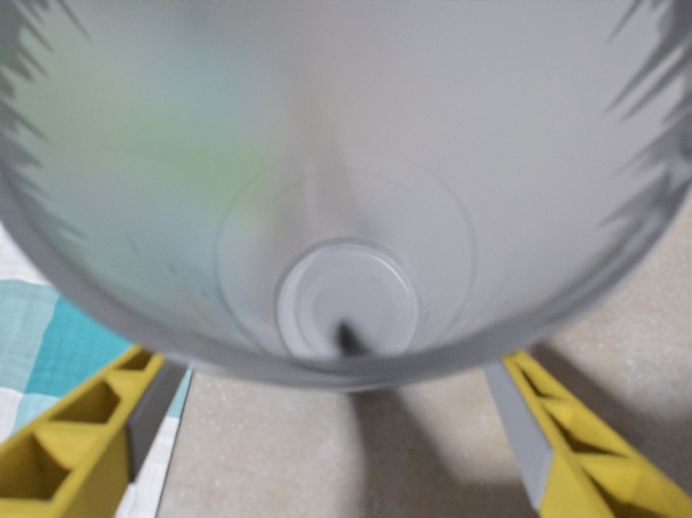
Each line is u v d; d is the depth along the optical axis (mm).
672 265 209
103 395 94
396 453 187
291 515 181
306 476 185
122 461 82
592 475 81
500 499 182
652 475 79
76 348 199
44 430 79
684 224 215
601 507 72
